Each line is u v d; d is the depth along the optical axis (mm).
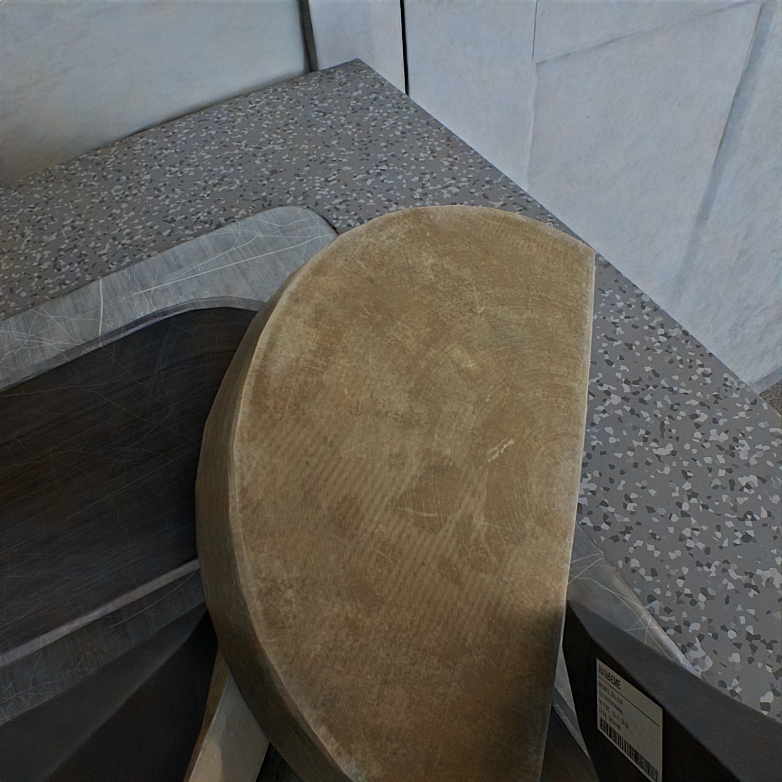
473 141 532
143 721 89
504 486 124
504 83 507
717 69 639
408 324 130
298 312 120
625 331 263
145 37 356
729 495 217
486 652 110
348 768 93
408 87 469
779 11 607
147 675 91
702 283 914
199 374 312
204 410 328
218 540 103
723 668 184
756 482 219
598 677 101
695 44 599
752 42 635
